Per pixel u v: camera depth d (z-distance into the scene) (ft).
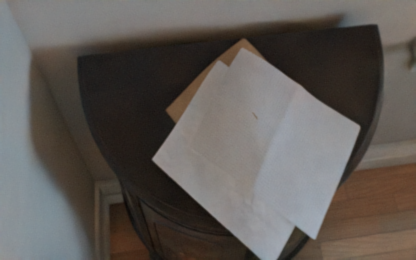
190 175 2.895
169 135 2.979
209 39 3.444
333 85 3.161
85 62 3.166
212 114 2.973
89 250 4.638
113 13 3.084
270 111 2.974
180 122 2.998
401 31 3.699
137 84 3.118
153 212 3.189
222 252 3.403
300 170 2.908
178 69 3.169
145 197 2.847
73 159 4.277
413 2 3.427
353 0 3.316
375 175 5.776
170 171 2.902
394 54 3.953
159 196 2.846
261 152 2.892
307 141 2.977
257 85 3.027
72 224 4.051
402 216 5.600
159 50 3.218
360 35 3.313
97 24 3.148
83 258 4.357
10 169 2.721
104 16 3.095
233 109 2.953
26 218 2.922
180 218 2.813
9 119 2.769
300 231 3.645
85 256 4.444
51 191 3.505
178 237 3.372
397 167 5.823
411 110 4.853
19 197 2.830
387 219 5.581
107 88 3.100
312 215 2.838
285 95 3.053
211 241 3.234
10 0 2.867
